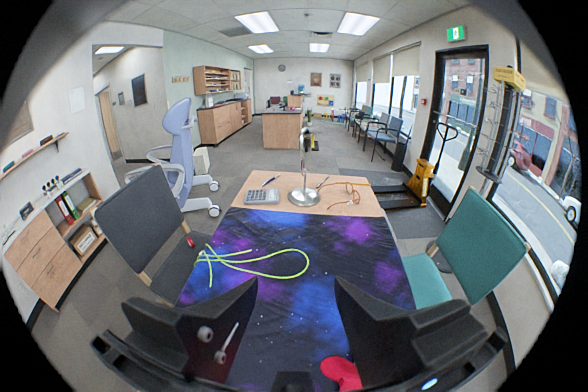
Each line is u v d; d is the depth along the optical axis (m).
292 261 0.485
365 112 4.531
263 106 7.342
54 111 0.578
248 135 4.516
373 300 0.066
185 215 1.759
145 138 2.872
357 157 3.182
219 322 0.057
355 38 3.030
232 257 0.492
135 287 0.924
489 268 0.314
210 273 0.431
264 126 3.335
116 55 1.860
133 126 2.757
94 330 0.447
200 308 0.060
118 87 2.302
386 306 0.058
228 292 0.080
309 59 6.049
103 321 0.556
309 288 0.407
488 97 0.755
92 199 1.131
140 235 0.581
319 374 0.211
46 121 0.505
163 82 2.263
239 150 3.507
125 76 2.180
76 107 0.860
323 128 5.214
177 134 1.294
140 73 2.164
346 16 1.927
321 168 2.749
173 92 2.543
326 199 0.754
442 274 0.993
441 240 0.637
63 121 0.733
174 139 1.320
